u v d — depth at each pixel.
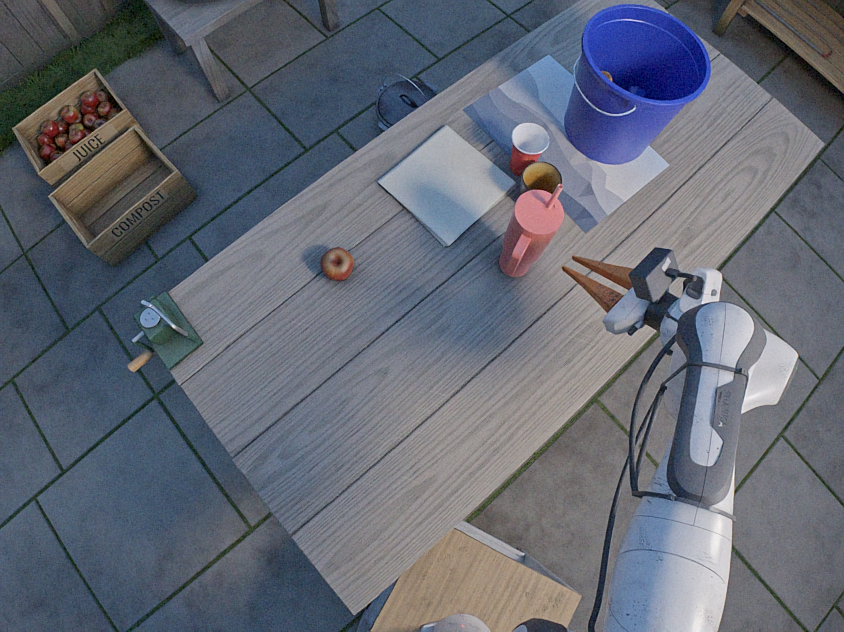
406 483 0.928
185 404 1.738
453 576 1.037
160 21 2.006
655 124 0.962
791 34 2.000
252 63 2.181
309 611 1.543
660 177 1.121
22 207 1.974
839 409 1.726
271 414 0.965
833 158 2.058
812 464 1.668
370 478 0.930
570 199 1.101
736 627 1.511
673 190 1.112
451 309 1.027
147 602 1.540
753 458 1.678
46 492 1.638
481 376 0.987
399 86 1.983
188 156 2.038
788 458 1.675
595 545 1.603
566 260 1.059
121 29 2.271
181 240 1.926
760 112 1.183
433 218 1.076
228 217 1.952
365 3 2.289
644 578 0.426
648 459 1.685
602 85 0.916
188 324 1.005
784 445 1.689
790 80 2.189
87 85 1.971
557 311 1.026
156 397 1.749
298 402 0.974
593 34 0.986
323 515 0.910
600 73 0.898
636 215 1.092
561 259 1.060
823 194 1.999
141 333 0.965
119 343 1.806
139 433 1.705
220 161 2.029
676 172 1.126
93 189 1.907
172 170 1.834
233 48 2.209
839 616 1.503
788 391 1.748
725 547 0.433
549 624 0.467
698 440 0.465
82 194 1.881
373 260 1.058
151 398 1.748
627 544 0.472
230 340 1.007
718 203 1.103
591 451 1.694
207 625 1.524
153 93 2.140
